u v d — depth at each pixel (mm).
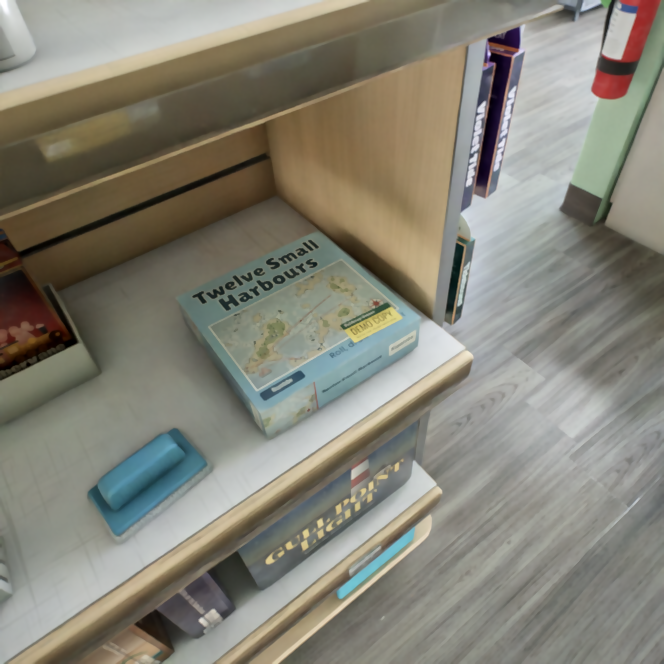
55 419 545
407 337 551
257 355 519
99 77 188
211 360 589
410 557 1169
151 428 531
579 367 1507
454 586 1123
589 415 1396
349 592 1012
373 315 548
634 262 1801
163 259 719
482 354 1559
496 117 503
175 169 689
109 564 439
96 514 471
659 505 1219
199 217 756
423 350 582
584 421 1384
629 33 1431
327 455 498
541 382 1478
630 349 1541
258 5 238
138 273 701
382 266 654
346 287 580
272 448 508
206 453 508
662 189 1707
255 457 502
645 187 1751
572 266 1805
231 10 235
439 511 1238
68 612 415
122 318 643
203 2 246
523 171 2234
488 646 1043
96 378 580
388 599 1113
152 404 551
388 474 771
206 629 702
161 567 434
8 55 195
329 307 560
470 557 1163
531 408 1421
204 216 760
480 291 1745
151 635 629
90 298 672
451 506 1245
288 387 490
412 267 598
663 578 1111
